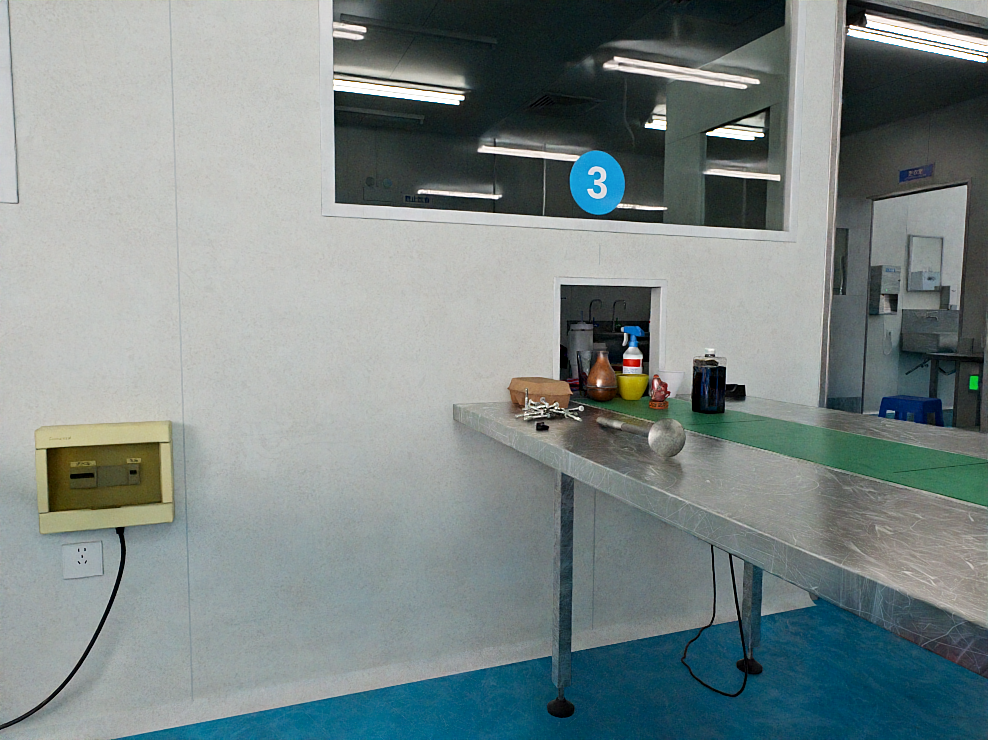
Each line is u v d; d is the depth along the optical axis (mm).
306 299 1731
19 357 1521
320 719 1699
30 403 1536
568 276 1988
